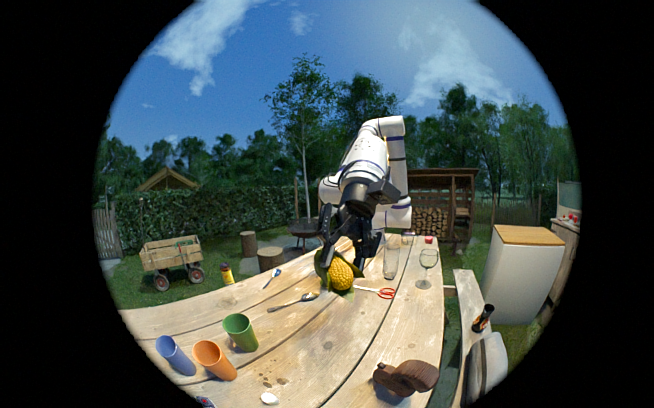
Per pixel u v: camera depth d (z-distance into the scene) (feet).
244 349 0.624
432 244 2.982
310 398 0.320
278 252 5.332
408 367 0.335
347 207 0.906
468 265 5.063
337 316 1.258
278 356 0.686
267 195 13.696
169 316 0.517
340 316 1.257
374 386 0.415
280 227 14.729
